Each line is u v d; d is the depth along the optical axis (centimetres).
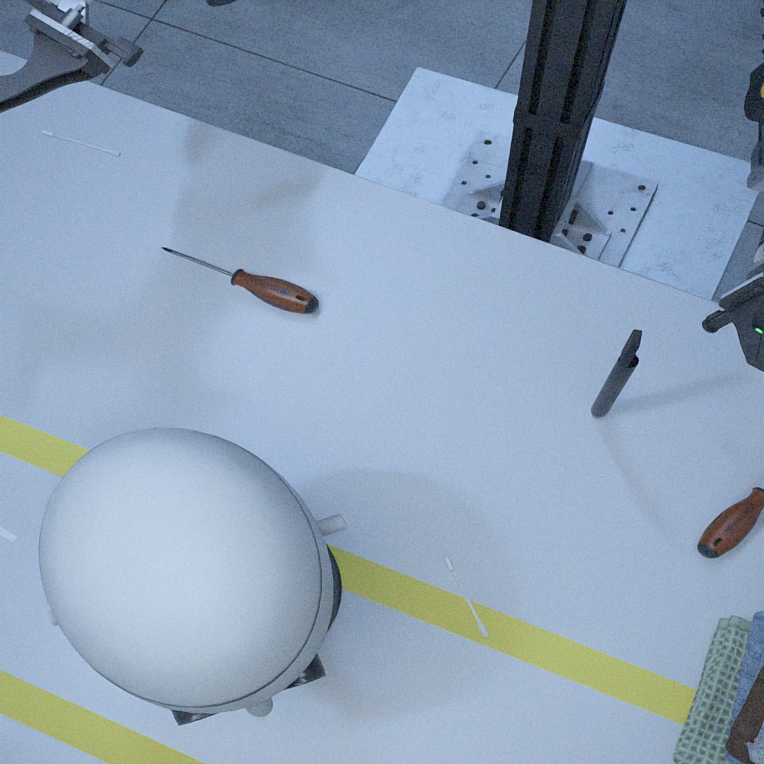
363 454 97.1
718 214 141.7
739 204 142.1
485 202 140.9
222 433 98.0
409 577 93.5
